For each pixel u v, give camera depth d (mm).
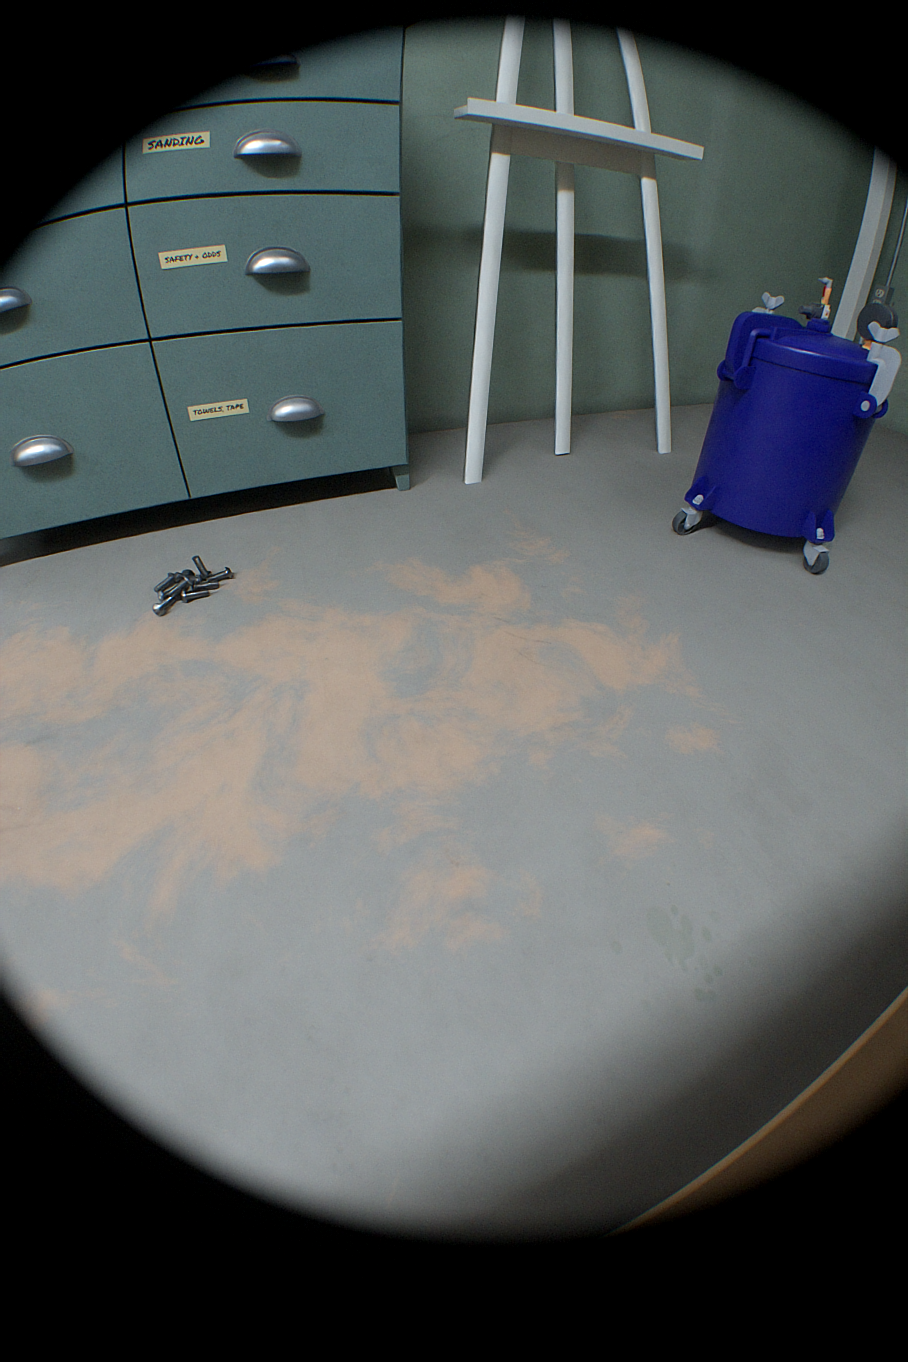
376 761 611
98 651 720
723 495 1019
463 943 462
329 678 710
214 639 756
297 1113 349
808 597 938
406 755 620
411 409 1423
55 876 467
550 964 452
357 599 852
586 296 1461
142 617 784
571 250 1166
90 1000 387
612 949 464
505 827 556
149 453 868
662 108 1212
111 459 842
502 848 537
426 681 717
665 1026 414
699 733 673
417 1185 318
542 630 818
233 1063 370
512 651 775
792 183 1518
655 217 1163
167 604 797
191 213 696
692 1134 349
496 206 998
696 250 1526
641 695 720
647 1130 353
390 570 923
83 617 776
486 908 488
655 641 813
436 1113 358
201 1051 373
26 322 663
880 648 834
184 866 494
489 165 967
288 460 996
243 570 897
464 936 467
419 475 1245
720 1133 349
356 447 1046
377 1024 405
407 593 873
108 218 642
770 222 1577
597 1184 323
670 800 592
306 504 1099
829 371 806
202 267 748
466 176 1136
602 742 653
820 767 638
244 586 861
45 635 737
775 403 876
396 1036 399
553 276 1382
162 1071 356
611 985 439
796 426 876
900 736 683
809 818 580
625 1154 340
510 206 1222
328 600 845
